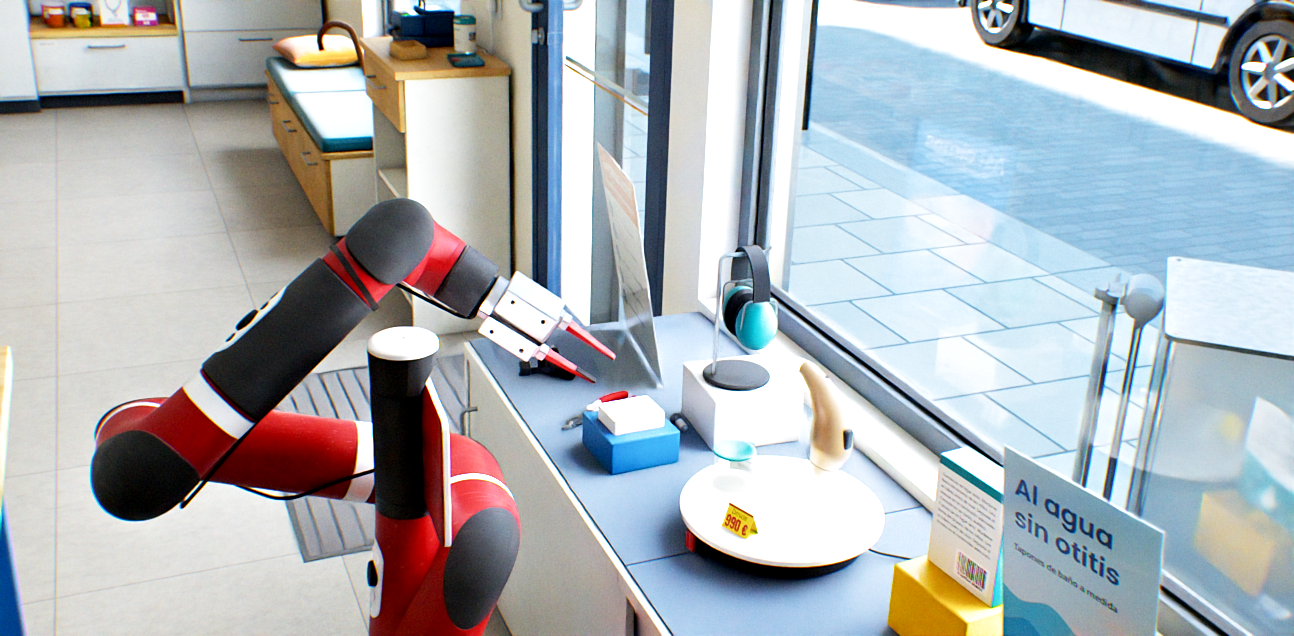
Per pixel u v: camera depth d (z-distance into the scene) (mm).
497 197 4178
